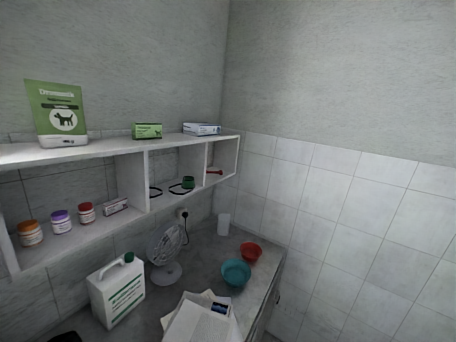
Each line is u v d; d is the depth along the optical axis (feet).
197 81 3.819
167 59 3.096
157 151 3.370
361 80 3.218
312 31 3.412
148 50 2.784
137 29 2.577
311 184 4.018
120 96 2.610
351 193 3.668
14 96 1.784
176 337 2.646
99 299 2.443
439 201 3.047
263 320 4.140
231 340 2.692
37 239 1.871
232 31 4.155
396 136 3.153
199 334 2.711
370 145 3.362
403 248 3.442
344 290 4.180
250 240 4.829
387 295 3.758
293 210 4.360
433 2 2.626
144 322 2.785
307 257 4.452
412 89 2.929
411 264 3.435
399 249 3.477
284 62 3.765
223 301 3.216
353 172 3.570
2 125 1.766
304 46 3.528
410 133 3.056
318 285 4.473
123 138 2.626
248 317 3.021
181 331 2.721
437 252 3.207
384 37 2.955
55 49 1.940
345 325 4.357
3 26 1.629
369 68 3.130
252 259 4.065
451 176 2.911
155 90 3.052
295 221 4.398
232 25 4.125
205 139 3.381
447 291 3.259
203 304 3.130
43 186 2.120
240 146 4.686
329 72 3.423
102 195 2.721
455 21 2.566
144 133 2.660
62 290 2.581
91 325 2.673
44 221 2.210
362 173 3.499
